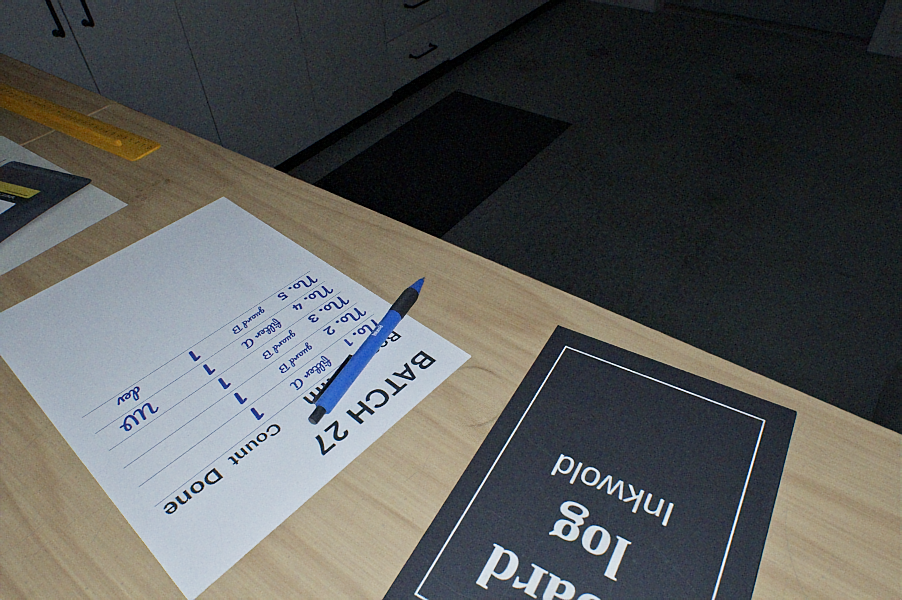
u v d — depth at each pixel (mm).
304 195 572
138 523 346
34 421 401
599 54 2915
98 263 514
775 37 2956
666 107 2519
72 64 1528
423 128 2482
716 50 2884
